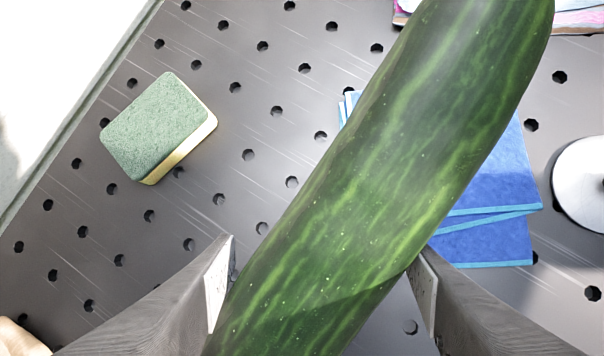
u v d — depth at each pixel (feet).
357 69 1.286
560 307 1.064
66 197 1.371
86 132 1.408
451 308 0.298
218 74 1.365
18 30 1.691
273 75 1.331
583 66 1.172
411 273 0.411
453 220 1.128
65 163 1.398
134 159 1.239
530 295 1.081
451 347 0.298
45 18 1.756
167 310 0.282
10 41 1.688
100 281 1.292
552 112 1.162
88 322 1.273
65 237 1.343
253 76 1.342
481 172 1.133
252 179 1.274
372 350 1.120
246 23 1.385
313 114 1.282
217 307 0.377
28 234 1.368
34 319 1.305
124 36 2.173
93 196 1.355
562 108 1.160
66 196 1.372
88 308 1.302
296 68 1.322
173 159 1.283
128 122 1.267
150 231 1.297
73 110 2.148
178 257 1.265
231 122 1.323
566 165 1.110
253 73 1.344
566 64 1.181
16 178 2.078
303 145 1.267
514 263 1.085
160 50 1.422
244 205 1.262
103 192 1.352
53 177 1.395
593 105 1.147
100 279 1.294
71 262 1.322
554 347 0.231
